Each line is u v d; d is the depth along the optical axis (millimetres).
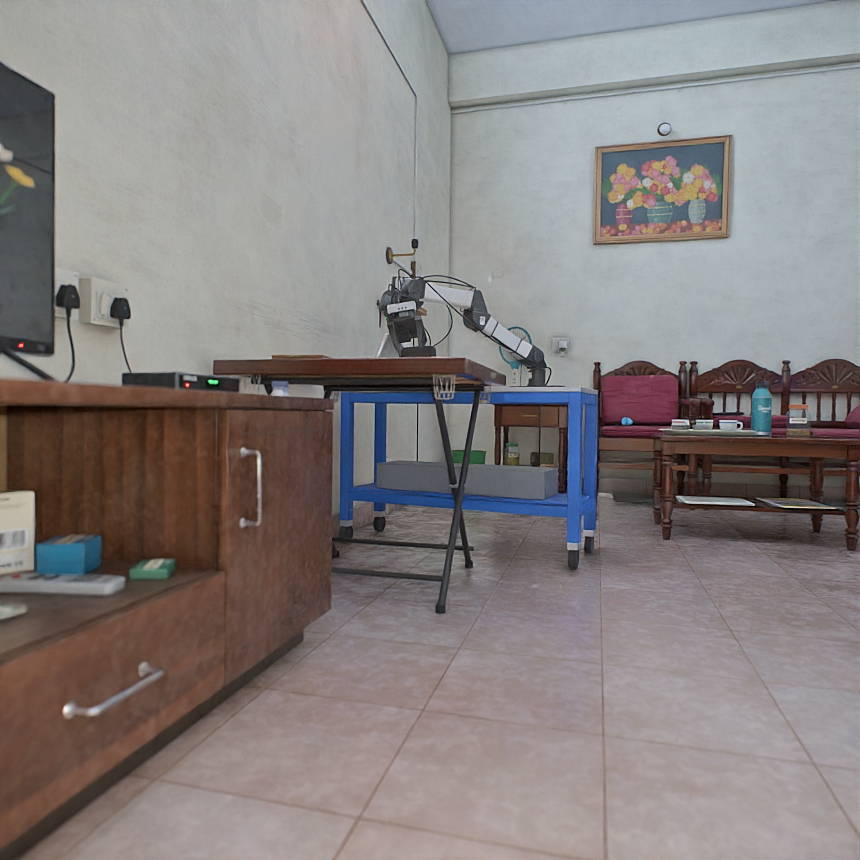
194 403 930
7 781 643
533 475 2233
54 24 1236
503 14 3941
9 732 644
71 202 1283
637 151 4157
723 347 4063
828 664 1327
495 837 771
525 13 3929
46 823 760
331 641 1426
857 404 3872
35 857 727
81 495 1089
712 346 4079
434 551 2375
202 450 1027
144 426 1055
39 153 1006
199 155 1689
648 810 828
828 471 3352
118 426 1068
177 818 800
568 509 2121
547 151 4333
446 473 2378
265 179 2023
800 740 1012
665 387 4000
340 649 1379
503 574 2045
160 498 1048
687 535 2759
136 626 820
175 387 1143
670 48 4018
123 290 1382
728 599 1794
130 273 1448
